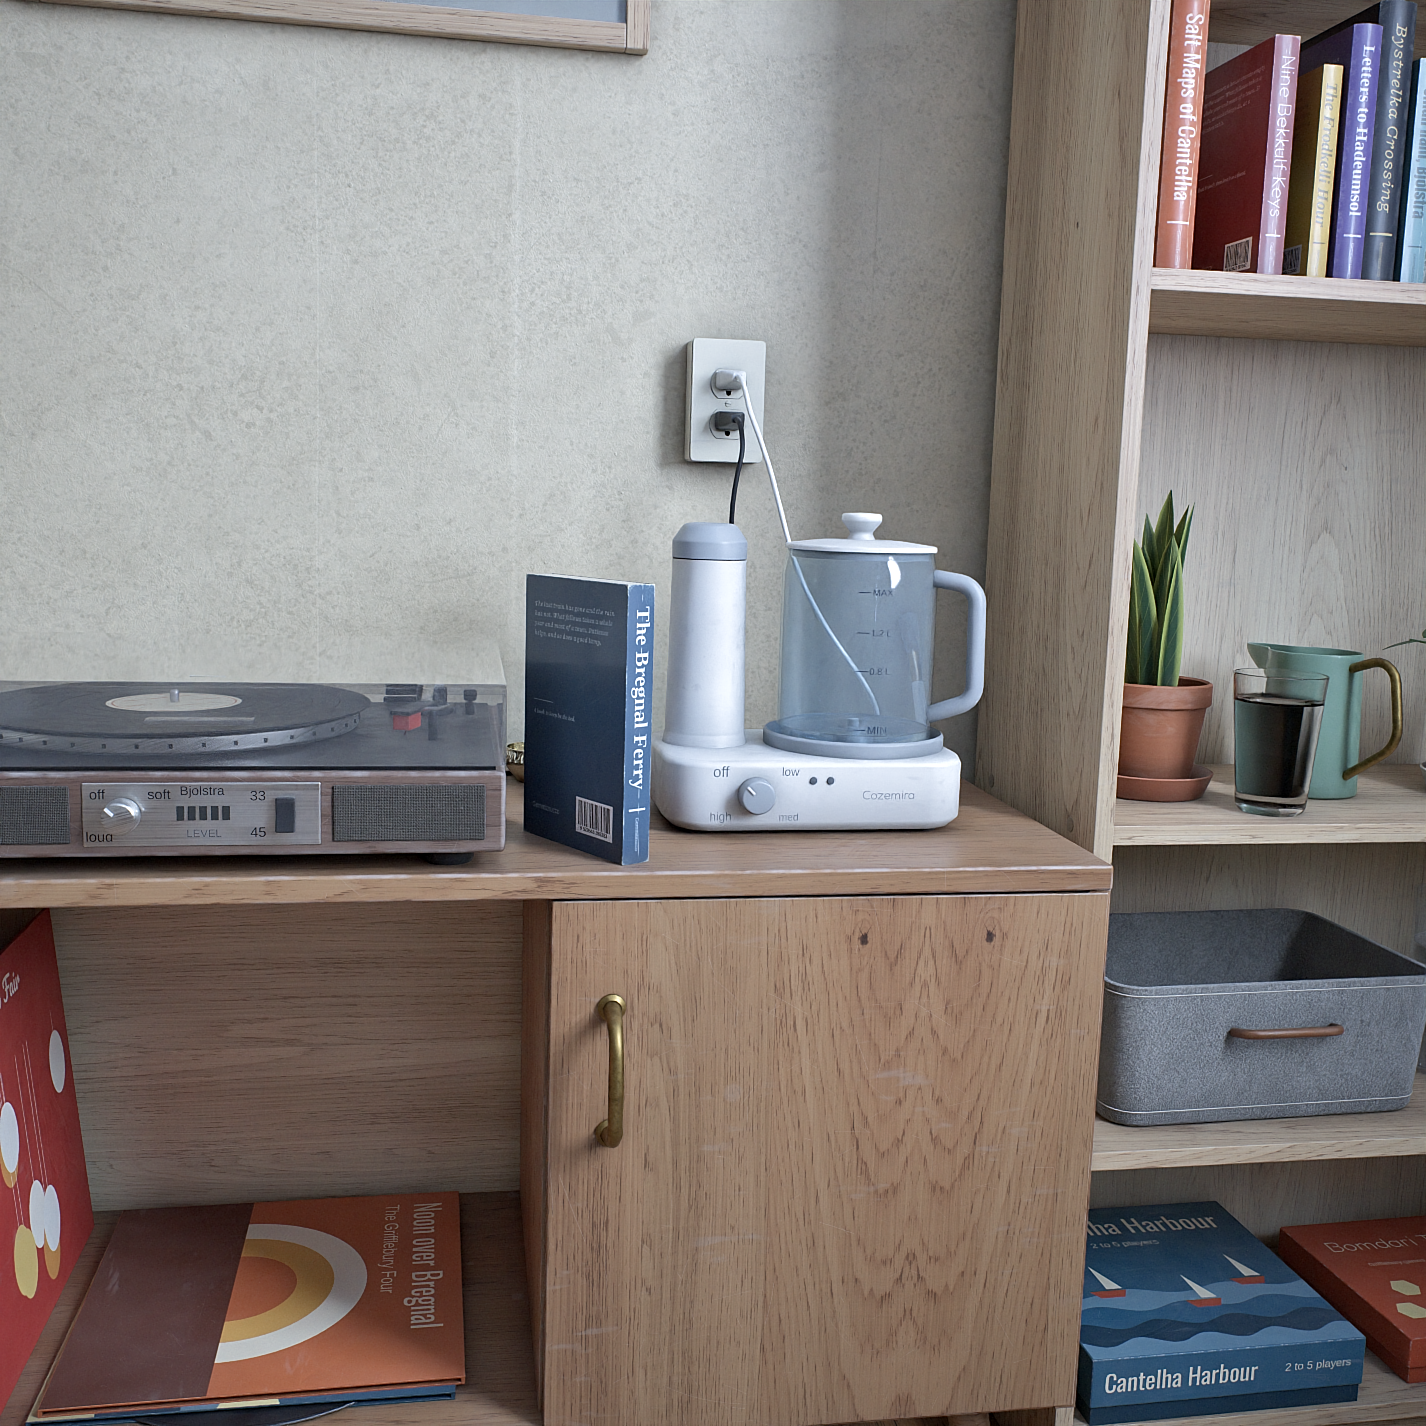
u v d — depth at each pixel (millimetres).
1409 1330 1407
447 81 1373
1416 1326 1414
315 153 1363
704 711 1226
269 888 1024
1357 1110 1381
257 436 1390
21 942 1265
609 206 1413
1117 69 1200
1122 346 1188
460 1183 1489
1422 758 1602
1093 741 1239
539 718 1154
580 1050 1081
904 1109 1131
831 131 1438
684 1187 1110
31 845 996
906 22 1435
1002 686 1447
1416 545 1565
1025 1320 1175
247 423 1387
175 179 1346
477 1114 1481
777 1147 1118
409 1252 1345
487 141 1386
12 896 996
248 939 1418
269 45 1343
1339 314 1300
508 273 1406
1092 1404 1320
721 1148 1111
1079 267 1272
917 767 1199
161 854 1012
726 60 1412
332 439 1401
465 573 1440
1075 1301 1180
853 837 1195
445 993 1458
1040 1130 1153
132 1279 1286
